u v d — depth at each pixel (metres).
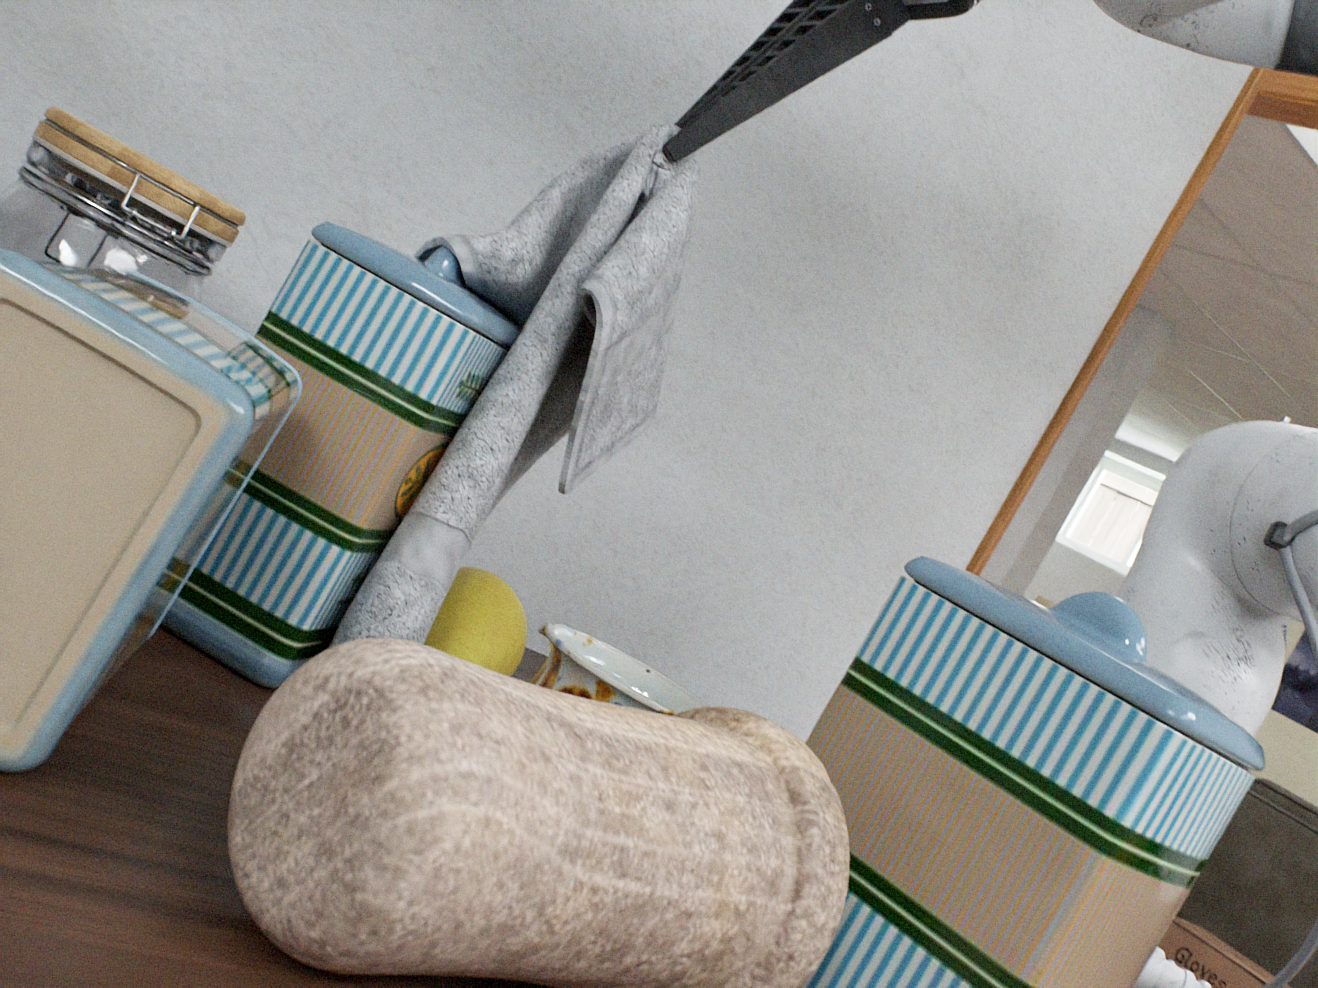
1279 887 5.457
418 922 0.401
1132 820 0.501
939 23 1.126
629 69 0.990
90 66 0.804
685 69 1.015
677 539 1.154
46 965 0.356
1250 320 5.943
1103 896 0.505
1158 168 1.323
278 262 0.900
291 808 0.420
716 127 0.727
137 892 0.415
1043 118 1.222
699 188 1.054
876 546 1.284
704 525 1.164
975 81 1.167
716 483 1.157
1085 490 10.831
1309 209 4.490
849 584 1.281
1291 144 4.109
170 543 0.436
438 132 0.930
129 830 0.449
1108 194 1.298
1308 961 5.304
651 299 0.709
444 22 0.908
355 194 0.913
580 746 0.447
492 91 0.941
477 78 0.932
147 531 0.433
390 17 0.888
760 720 0.533
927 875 0.531
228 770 0.538
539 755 0.428
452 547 0.671
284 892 0.412
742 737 0.528
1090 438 6.621
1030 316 1.295
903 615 0.569
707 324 1.099
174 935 0.403
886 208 1.159
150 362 0.429
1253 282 5.458
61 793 0.448
